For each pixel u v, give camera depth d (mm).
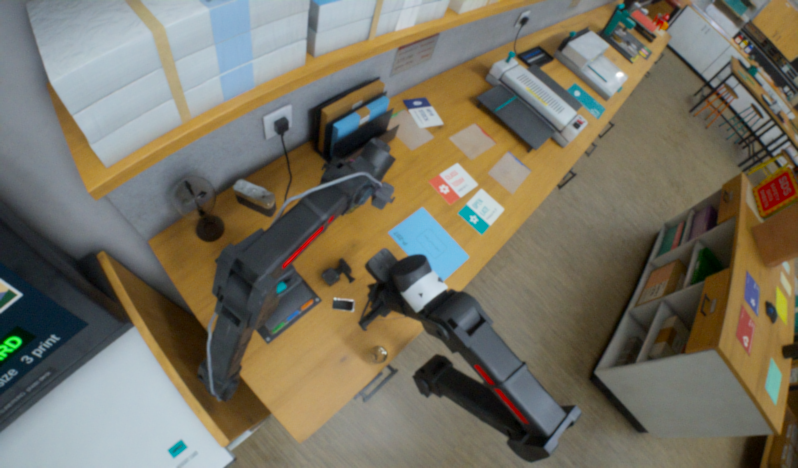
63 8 258
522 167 1198
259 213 905
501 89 1311
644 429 1672
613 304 2111
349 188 566
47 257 405
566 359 1862
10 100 331
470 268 970
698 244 1811
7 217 334
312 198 527
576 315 2010
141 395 576
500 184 1136
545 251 2172
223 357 540
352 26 473
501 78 1316
